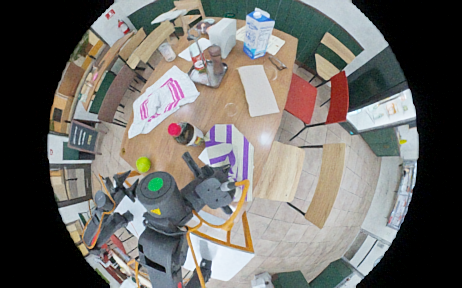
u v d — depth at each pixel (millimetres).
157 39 547
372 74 345
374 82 351
